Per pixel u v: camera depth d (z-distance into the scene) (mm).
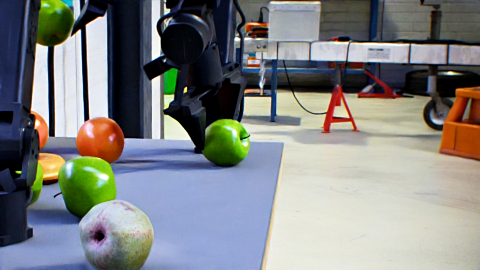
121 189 1374
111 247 940
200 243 1098
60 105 2880
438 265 3693
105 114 3516
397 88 9448
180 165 1547
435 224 4299
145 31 3516
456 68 9342
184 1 1442
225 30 1605
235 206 1273
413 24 9315
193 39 1388
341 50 6734
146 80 3570
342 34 9429
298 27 6563
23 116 1113
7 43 1105
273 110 7273
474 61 6623
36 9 1137
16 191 1085
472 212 4516
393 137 6600
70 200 1179
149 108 3656
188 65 1456
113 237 939
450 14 9248
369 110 7915
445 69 9359
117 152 1523
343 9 9379
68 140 1781
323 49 6750
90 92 3266
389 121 7321
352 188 5024
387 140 6481
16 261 1029
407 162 5720
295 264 3705
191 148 1699
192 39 1388
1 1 1114
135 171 1500
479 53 6607
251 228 1163
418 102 8411
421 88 8822
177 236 1127
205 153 1524
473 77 8771
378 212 4516
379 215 4460
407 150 6111
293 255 3824
